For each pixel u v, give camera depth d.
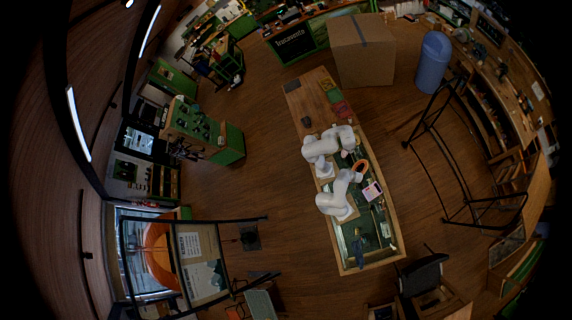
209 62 3.444
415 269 0.842
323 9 2.004
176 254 1.140
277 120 2.903
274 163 2.692
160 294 2.216
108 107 1.638
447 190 1.345
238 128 3.065
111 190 2.268
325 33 2.514
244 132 3.225
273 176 2.637
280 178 2.568
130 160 2.992
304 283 1.925
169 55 4.664
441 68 1.147
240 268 2.464
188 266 1.206
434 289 0.929
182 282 1.030
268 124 2.978
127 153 2.936
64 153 0.540
